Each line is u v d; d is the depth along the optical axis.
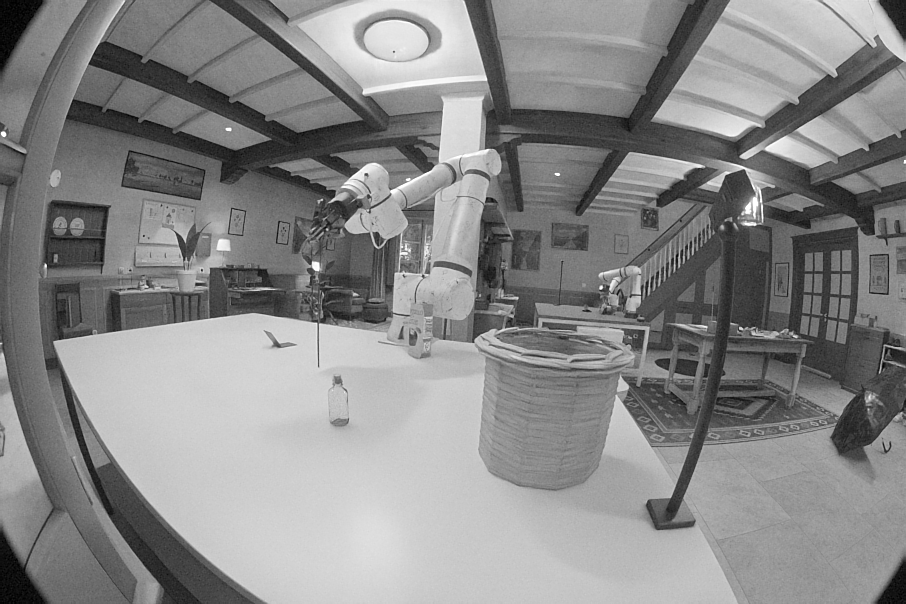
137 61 1.021
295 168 4.697
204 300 3.331
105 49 0.647
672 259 6.149
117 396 0.401
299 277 5.961
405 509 0.350
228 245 3.843
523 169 4.565
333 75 1.987
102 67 0.740
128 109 1.629
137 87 1.382
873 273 1.710
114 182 1.965
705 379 3.405
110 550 0.077
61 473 0.061
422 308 1.090
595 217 6.527
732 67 1.257
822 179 1.738
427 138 2.975
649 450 0.496
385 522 0.320
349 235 7.670
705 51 1.247
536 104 2.610
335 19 1.449
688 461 0.296
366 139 3.097
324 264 6.773
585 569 0.244
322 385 0.755
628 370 3.234
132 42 0.828
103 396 0.372
